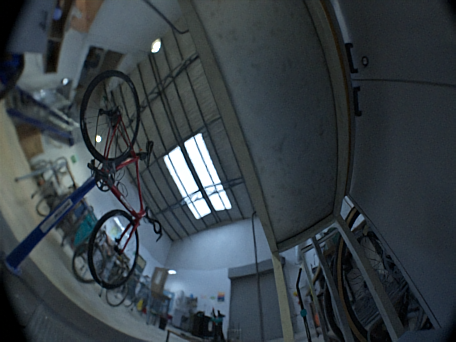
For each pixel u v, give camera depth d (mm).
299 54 220
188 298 4103
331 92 249
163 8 2029
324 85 245
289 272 3819
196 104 5093
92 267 227
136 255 777
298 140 314
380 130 143
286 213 419
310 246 748
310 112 281
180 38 3594
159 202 6934
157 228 7062
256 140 318
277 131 307
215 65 216
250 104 282
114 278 991
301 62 228
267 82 259
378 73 93
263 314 2807
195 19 162
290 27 189
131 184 5755
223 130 5395
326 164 341
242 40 216
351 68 162
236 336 921
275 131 307
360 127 225
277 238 478
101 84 3079
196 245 7147
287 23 184
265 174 356
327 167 346
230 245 6314
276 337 1907
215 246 6613
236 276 4324
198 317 1066
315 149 323
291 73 244
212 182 6655
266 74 251
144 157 1015
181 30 3386
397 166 99
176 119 5614
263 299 3328
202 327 961
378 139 157
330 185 375
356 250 240
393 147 106
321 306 771
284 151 328
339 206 379
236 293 3924
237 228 7154
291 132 307
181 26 3283
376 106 136
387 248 114
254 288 3868
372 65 100
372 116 161
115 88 3723
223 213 7835
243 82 261
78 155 1979
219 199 7372
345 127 254
